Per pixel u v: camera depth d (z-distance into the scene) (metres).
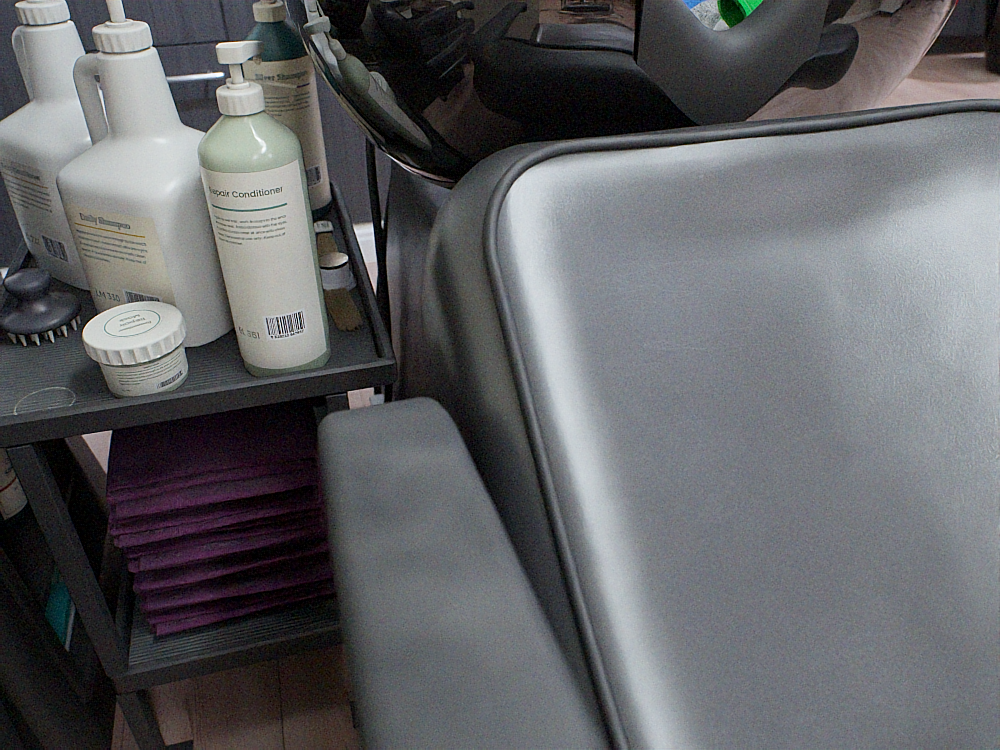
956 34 3.834
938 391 0.523
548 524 0.427
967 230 0.558
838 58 0.638
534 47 0.571
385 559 0.304
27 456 0.732
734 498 0.465
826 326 0.530
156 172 0.752
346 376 0.777
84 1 1.679
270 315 0.741
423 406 0.405
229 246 0.709
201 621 0.965
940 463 0.507
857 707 0.427
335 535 0.324
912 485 0.500
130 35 0.727
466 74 0.587
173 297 0.797
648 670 0.400
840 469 0.495
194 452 0.923
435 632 0.270
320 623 0.989
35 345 0.842
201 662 0.929
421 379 0.960
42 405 0.756
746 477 0.474
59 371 0.802
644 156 0.529
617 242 0.506
